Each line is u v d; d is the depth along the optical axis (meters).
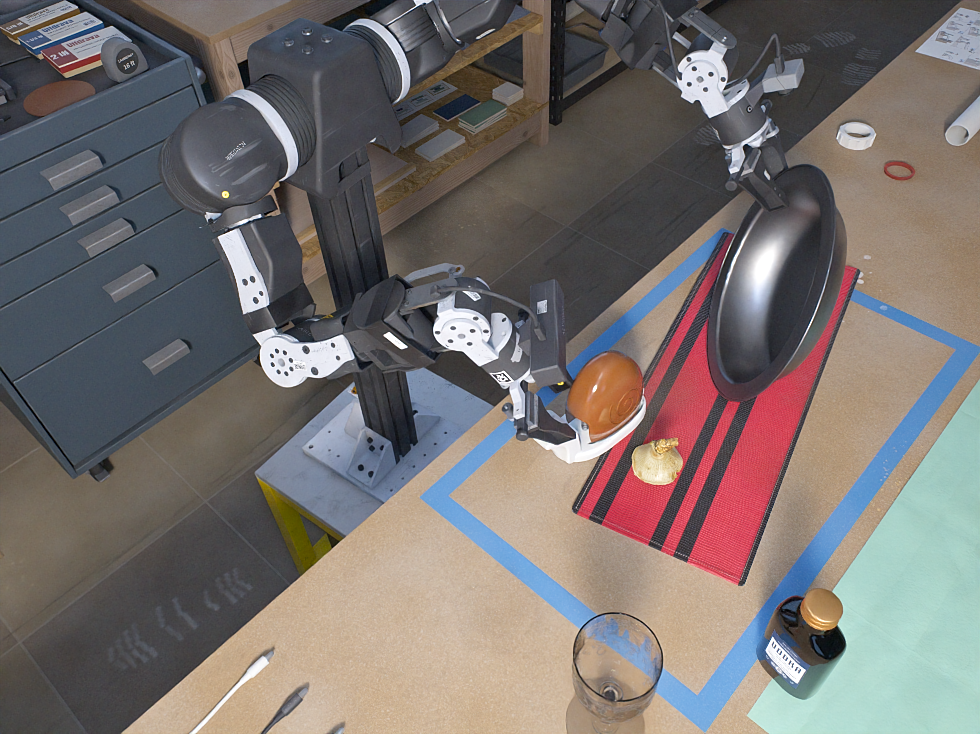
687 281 1.186
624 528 0.916
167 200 1.712
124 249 1.694
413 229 2.644
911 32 3.360
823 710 0.784
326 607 0.871
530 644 0.836
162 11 1.813
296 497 1.420
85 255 1.637
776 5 3.563
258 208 0.866
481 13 0.973
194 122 0.826
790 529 0.914
